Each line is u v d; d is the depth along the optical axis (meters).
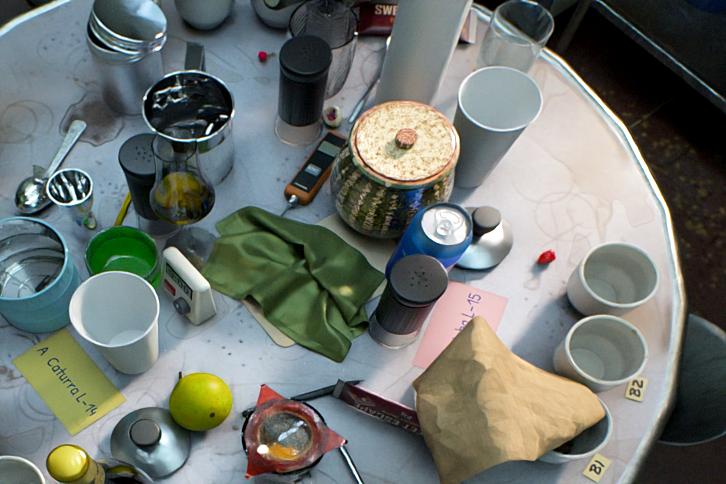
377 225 0.762
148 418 0.753
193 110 0.835
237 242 0.800
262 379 0.781
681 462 1.656
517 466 0.749
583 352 0.772
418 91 0.788
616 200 0.827
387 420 0.749
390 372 0.779
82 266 0.822
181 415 0.716
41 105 0.881
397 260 0.749
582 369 0.767
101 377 0.785
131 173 0.715
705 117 1.896
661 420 0.755
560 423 0.661
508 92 0.758
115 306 0.742
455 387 0.679
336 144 0.836
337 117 0.844
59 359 0.791
